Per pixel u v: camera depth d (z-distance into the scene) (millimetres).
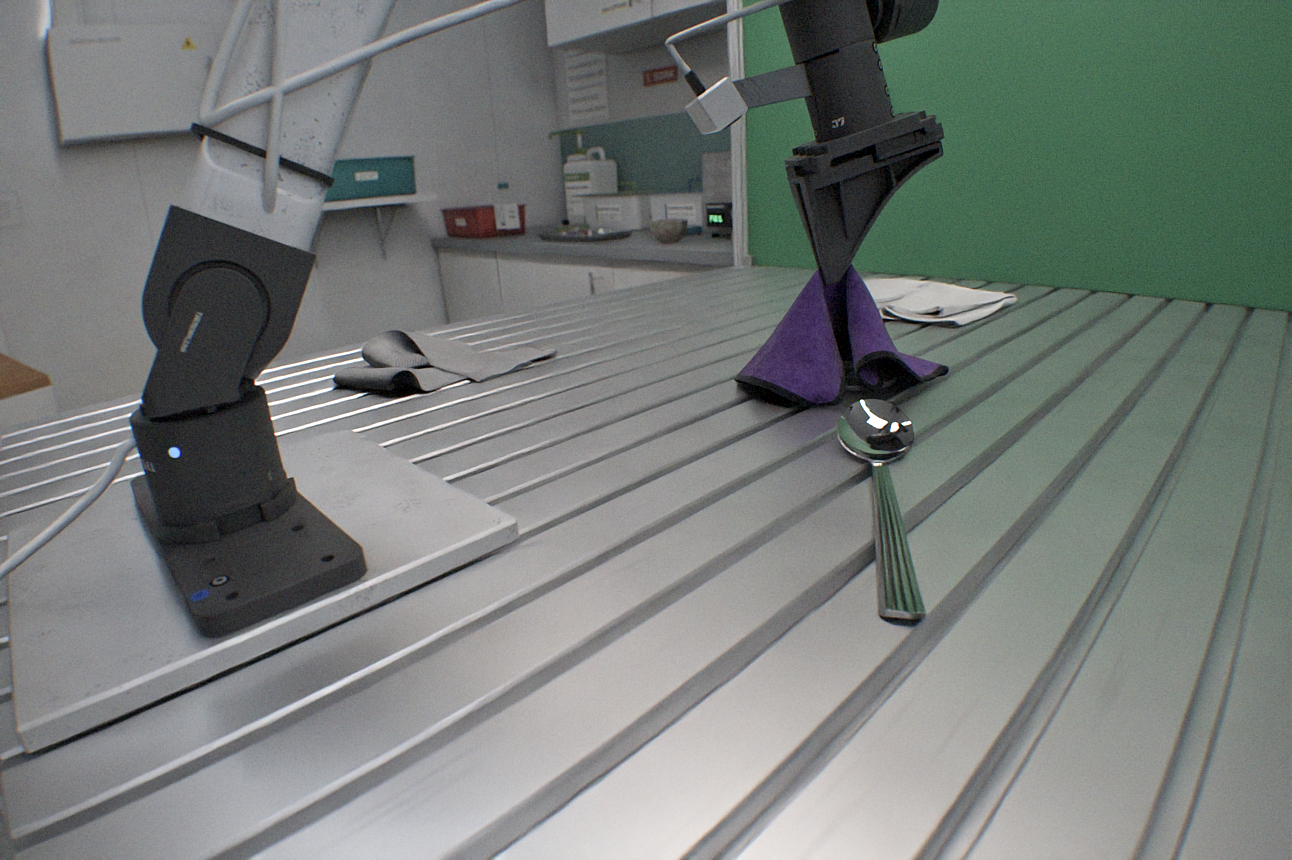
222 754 218
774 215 1209
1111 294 851
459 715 230
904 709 219
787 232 1199
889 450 415
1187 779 191
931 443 428
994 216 947
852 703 228
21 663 234
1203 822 163
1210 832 160
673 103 2345
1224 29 691
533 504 378
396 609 290
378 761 210
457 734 230
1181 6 716
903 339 681
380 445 482
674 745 212
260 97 270
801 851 173
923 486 372
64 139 1612
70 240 1750
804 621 267
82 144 1722
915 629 259
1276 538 291
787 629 282
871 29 453
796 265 1204
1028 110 876
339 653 262
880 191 497
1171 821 178
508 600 294
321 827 185
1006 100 892
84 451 501
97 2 1661
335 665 255
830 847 174
